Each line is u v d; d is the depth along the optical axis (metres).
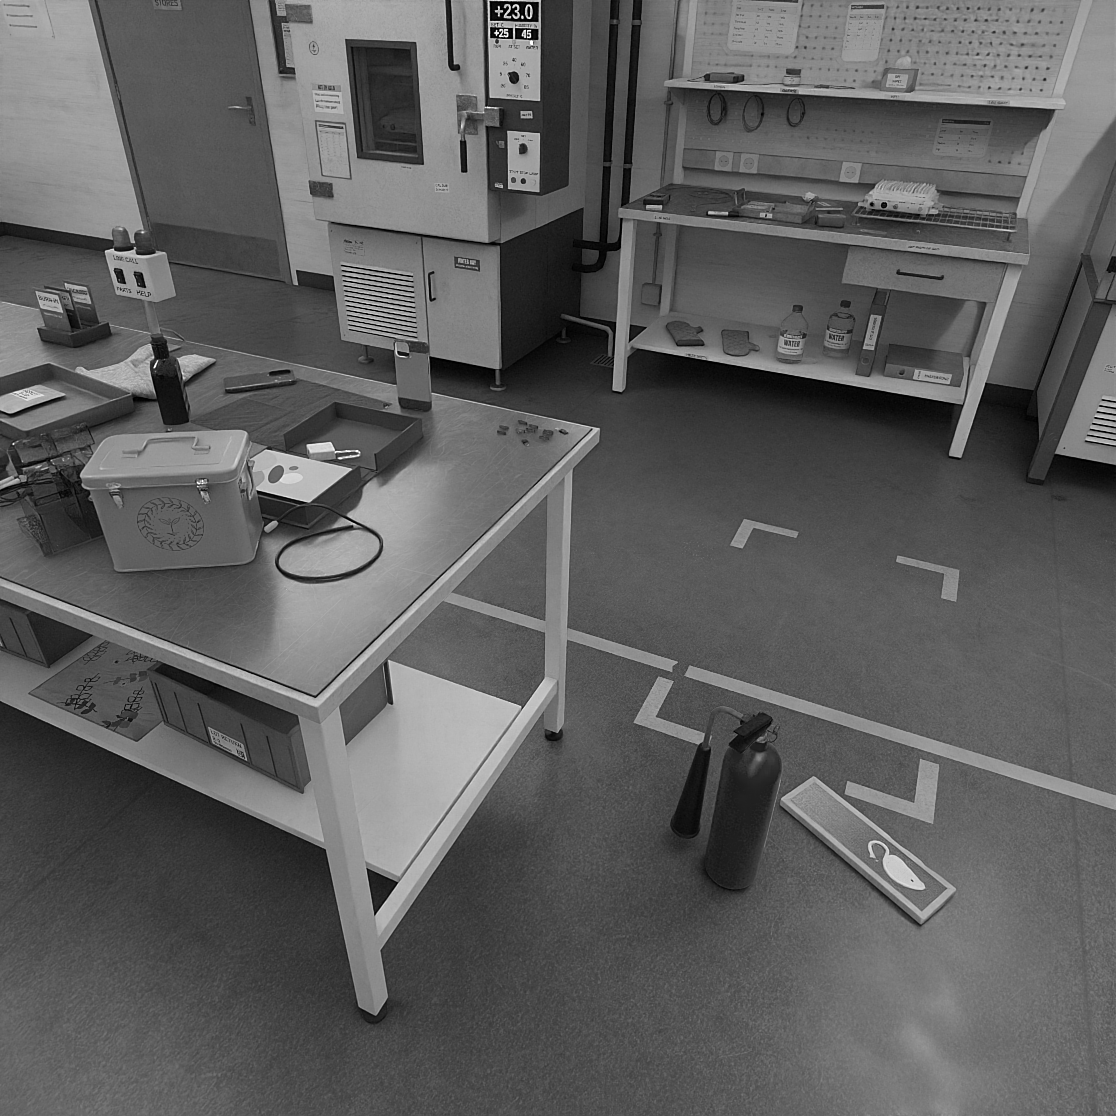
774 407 3.929
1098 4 3.160
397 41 3.243
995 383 3.966
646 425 3.730
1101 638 2.513
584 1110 1.410
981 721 2.207
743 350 3.851
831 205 3.625
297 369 1.922
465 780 1.732
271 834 1.863
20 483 1.418
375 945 1.426
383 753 1.790
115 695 1.920
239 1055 1.472
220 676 1.071
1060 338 3.522
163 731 1.830
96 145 5.595
